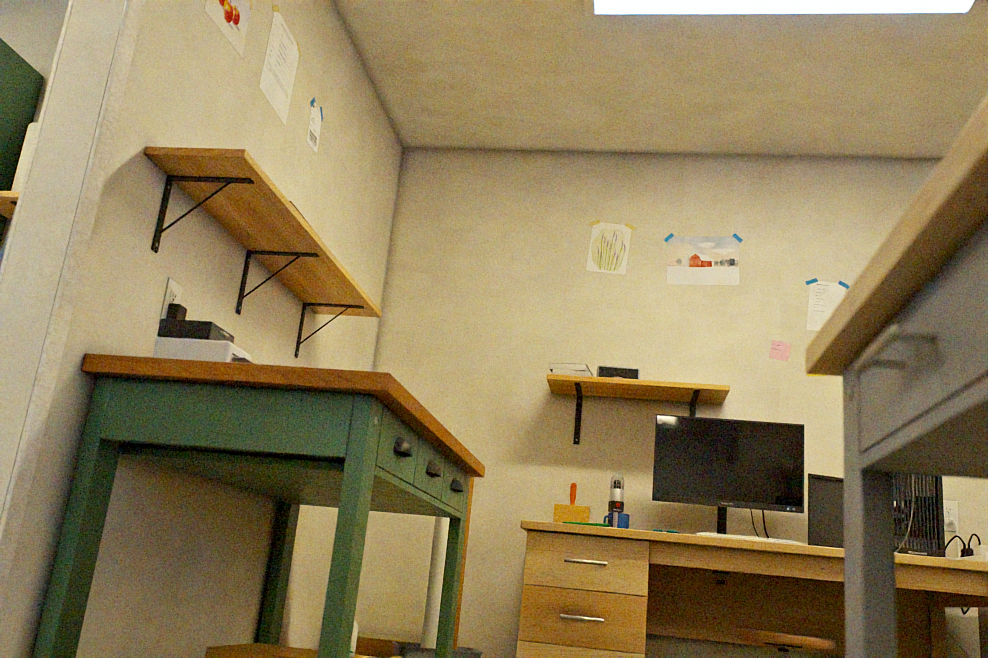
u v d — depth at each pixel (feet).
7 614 5.561
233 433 5.993
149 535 7.132
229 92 8.060
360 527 5.835
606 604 9.432
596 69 11.310
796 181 12.836
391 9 10.535
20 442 5.569
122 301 6.579
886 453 3.254
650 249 12.837
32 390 5.663
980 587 9.070
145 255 6.847
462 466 9.085
